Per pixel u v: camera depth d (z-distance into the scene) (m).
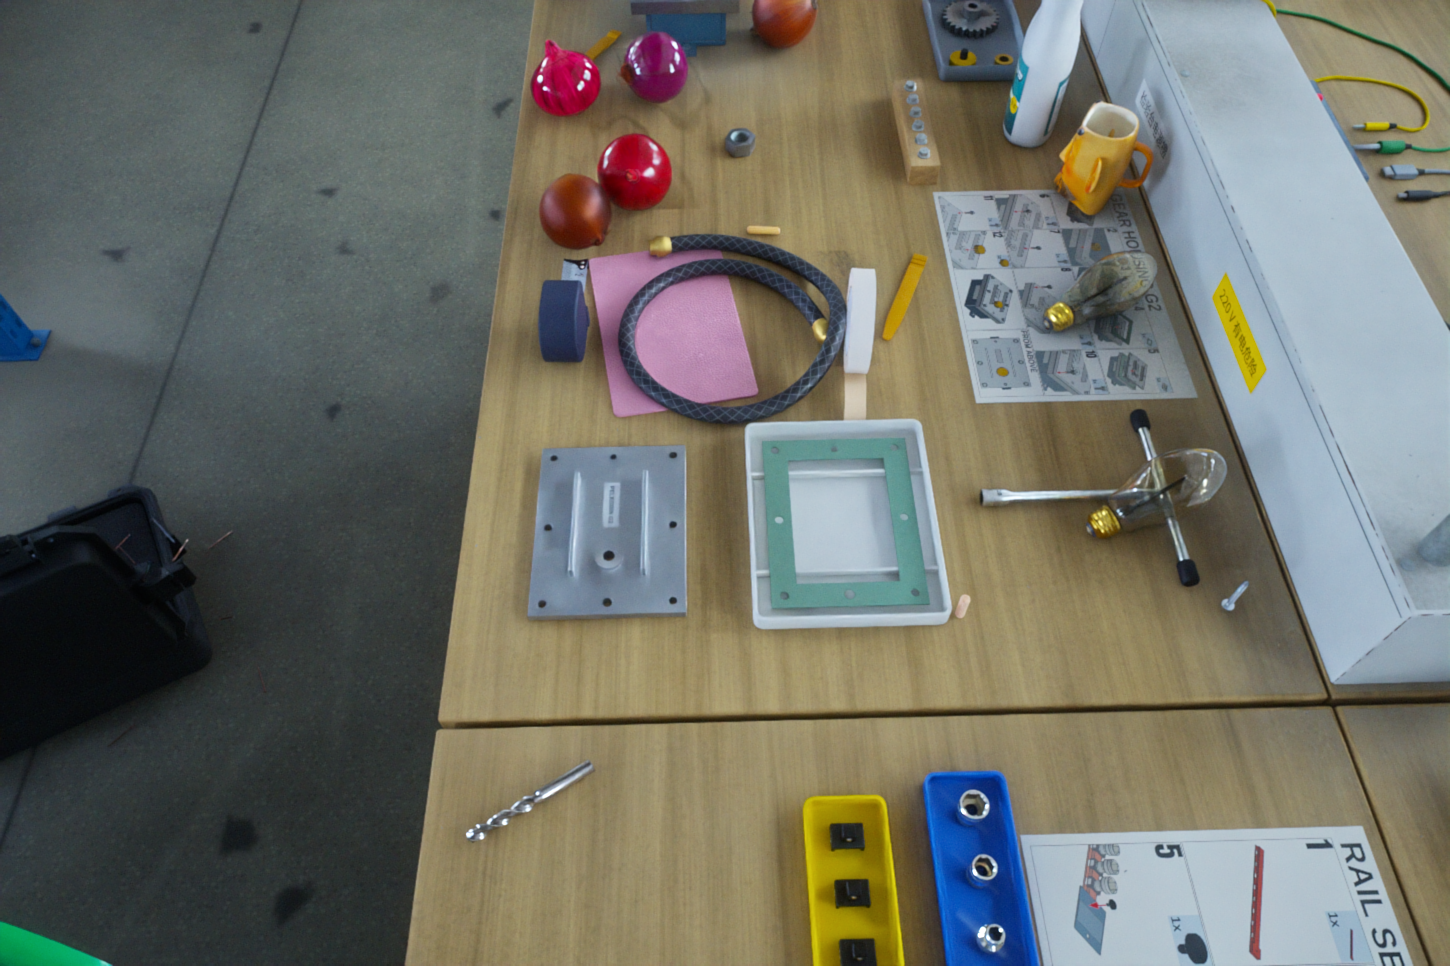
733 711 0.818
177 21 2.747
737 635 0.854
